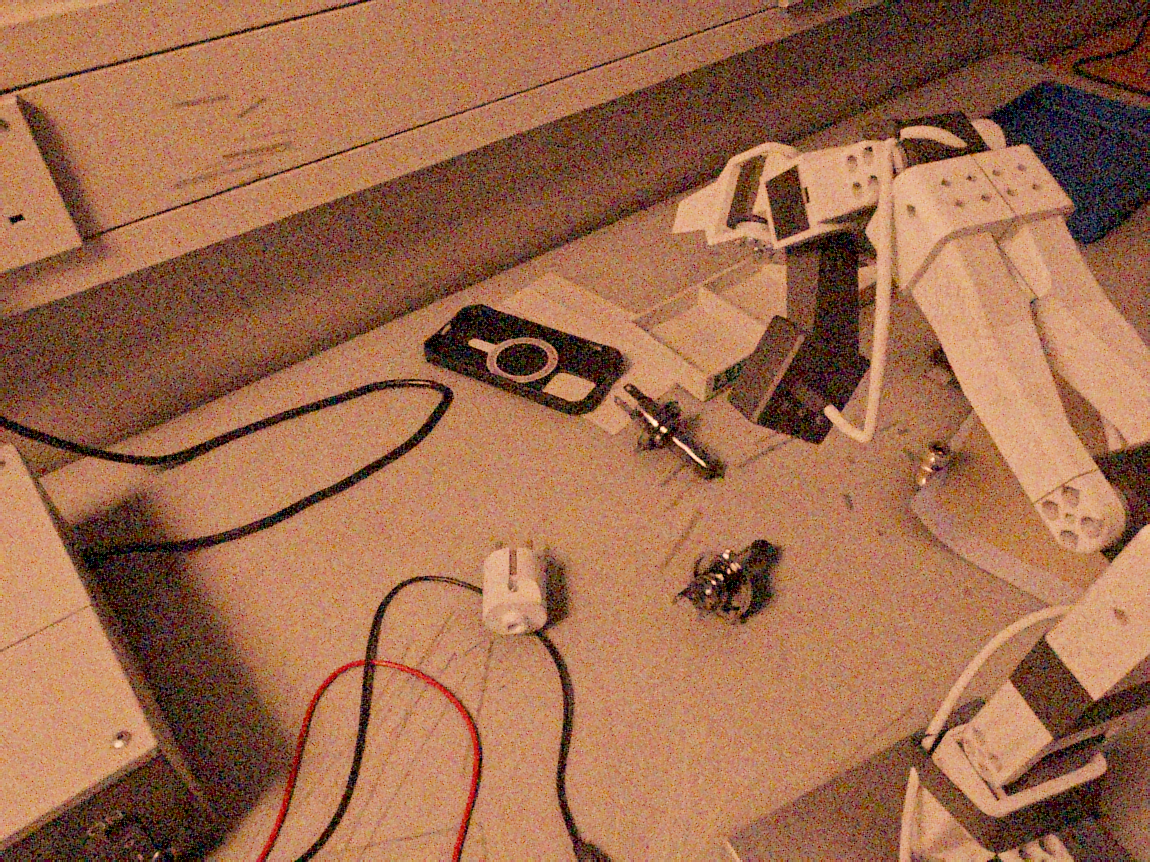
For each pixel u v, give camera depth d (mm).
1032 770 311
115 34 454
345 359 697
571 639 509
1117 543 250
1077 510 246
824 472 602
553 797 443
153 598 533
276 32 505
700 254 801
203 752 462
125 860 379
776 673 492
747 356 657
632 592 532
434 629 515
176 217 528
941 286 283
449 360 675
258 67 510
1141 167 903
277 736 468
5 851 338
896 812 426
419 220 706
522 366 681
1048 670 272
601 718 473
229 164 531
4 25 422
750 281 759
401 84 574
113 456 571
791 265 364
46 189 466
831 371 350
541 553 555
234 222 554
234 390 684
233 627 518
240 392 670
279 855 424
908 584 534
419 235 715
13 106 435
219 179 532
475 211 739
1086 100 976
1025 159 289
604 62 674
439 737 467
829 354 345
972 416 636
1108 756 455
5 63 431
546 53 635
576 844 418
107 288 575
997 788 331
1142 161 912
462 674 493
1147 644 234
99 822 363
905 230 287
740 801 440
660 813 436
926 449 573
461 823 431
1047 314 280
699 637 509
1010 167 286
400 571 546
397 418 647
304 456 619
